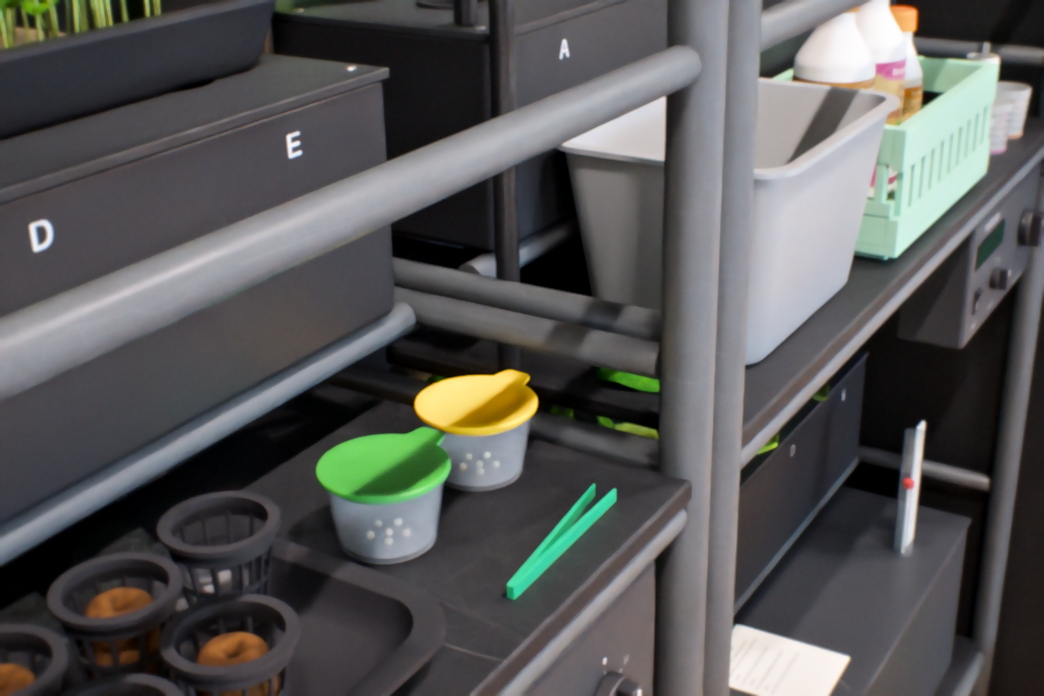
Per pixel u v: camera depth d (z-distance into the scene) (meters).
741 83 0.763
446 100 0.929
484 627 0.682
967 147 1.282
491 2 0.848
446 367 0.982
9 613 0.701
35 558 0.749
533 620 0.687
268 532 0.653
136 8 0.855
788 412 0.946
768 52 1.291
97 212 0.636
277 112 0.727
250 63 0.797
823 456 1.690
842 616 1.544
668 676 0.874
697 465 0.814
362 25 0.944
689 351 0.784
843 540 1.692
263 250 0.454
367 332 0.845
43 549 0.757
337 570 0.692
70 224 0.624
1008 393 1.712
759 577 1.585
